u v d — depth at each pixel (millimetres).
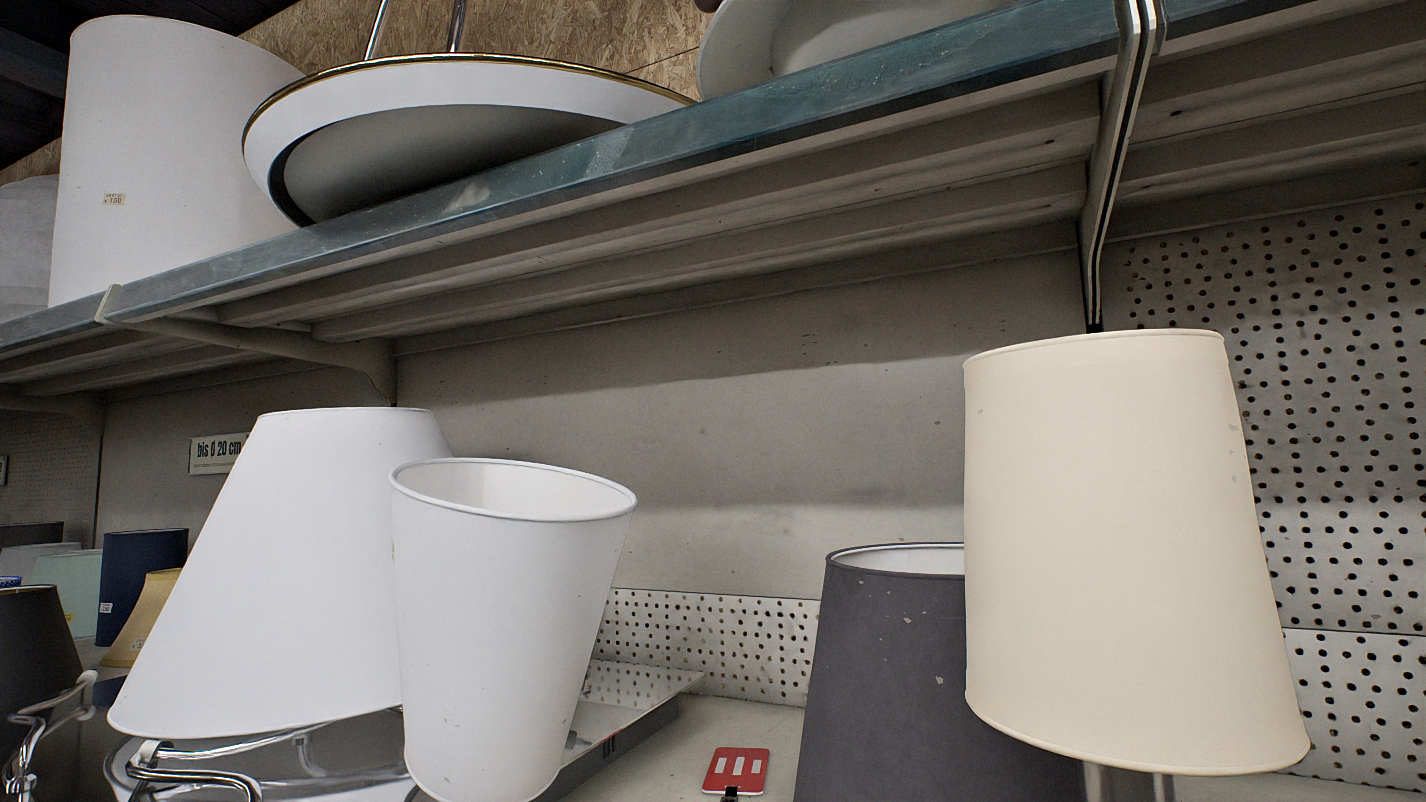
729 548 783
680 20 994
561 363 924
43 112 2095
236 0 1652
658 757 608
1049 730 261
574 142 466
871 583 432
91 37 907
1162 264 611
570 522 393
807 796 448
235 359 1087
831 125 371
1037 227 658
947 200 563
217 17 1710
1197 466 255
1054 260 653
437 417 1026
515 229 618
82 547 1512
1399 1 344
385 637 577
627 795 538
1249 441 642
